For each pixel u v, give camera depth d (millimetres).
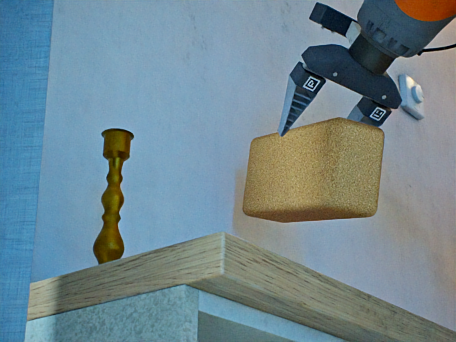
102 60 1159
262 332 753
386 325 841
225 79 1381
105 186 1102
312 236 1469
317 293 758
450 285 1860
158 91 1237
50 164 1038
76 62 1119
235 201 1318
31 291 809
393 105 1167
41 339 775
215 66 1367
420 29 1060
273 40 1532
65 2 1132
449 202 1973
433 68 2104
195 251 685
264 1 1541
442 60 2165
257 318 746
